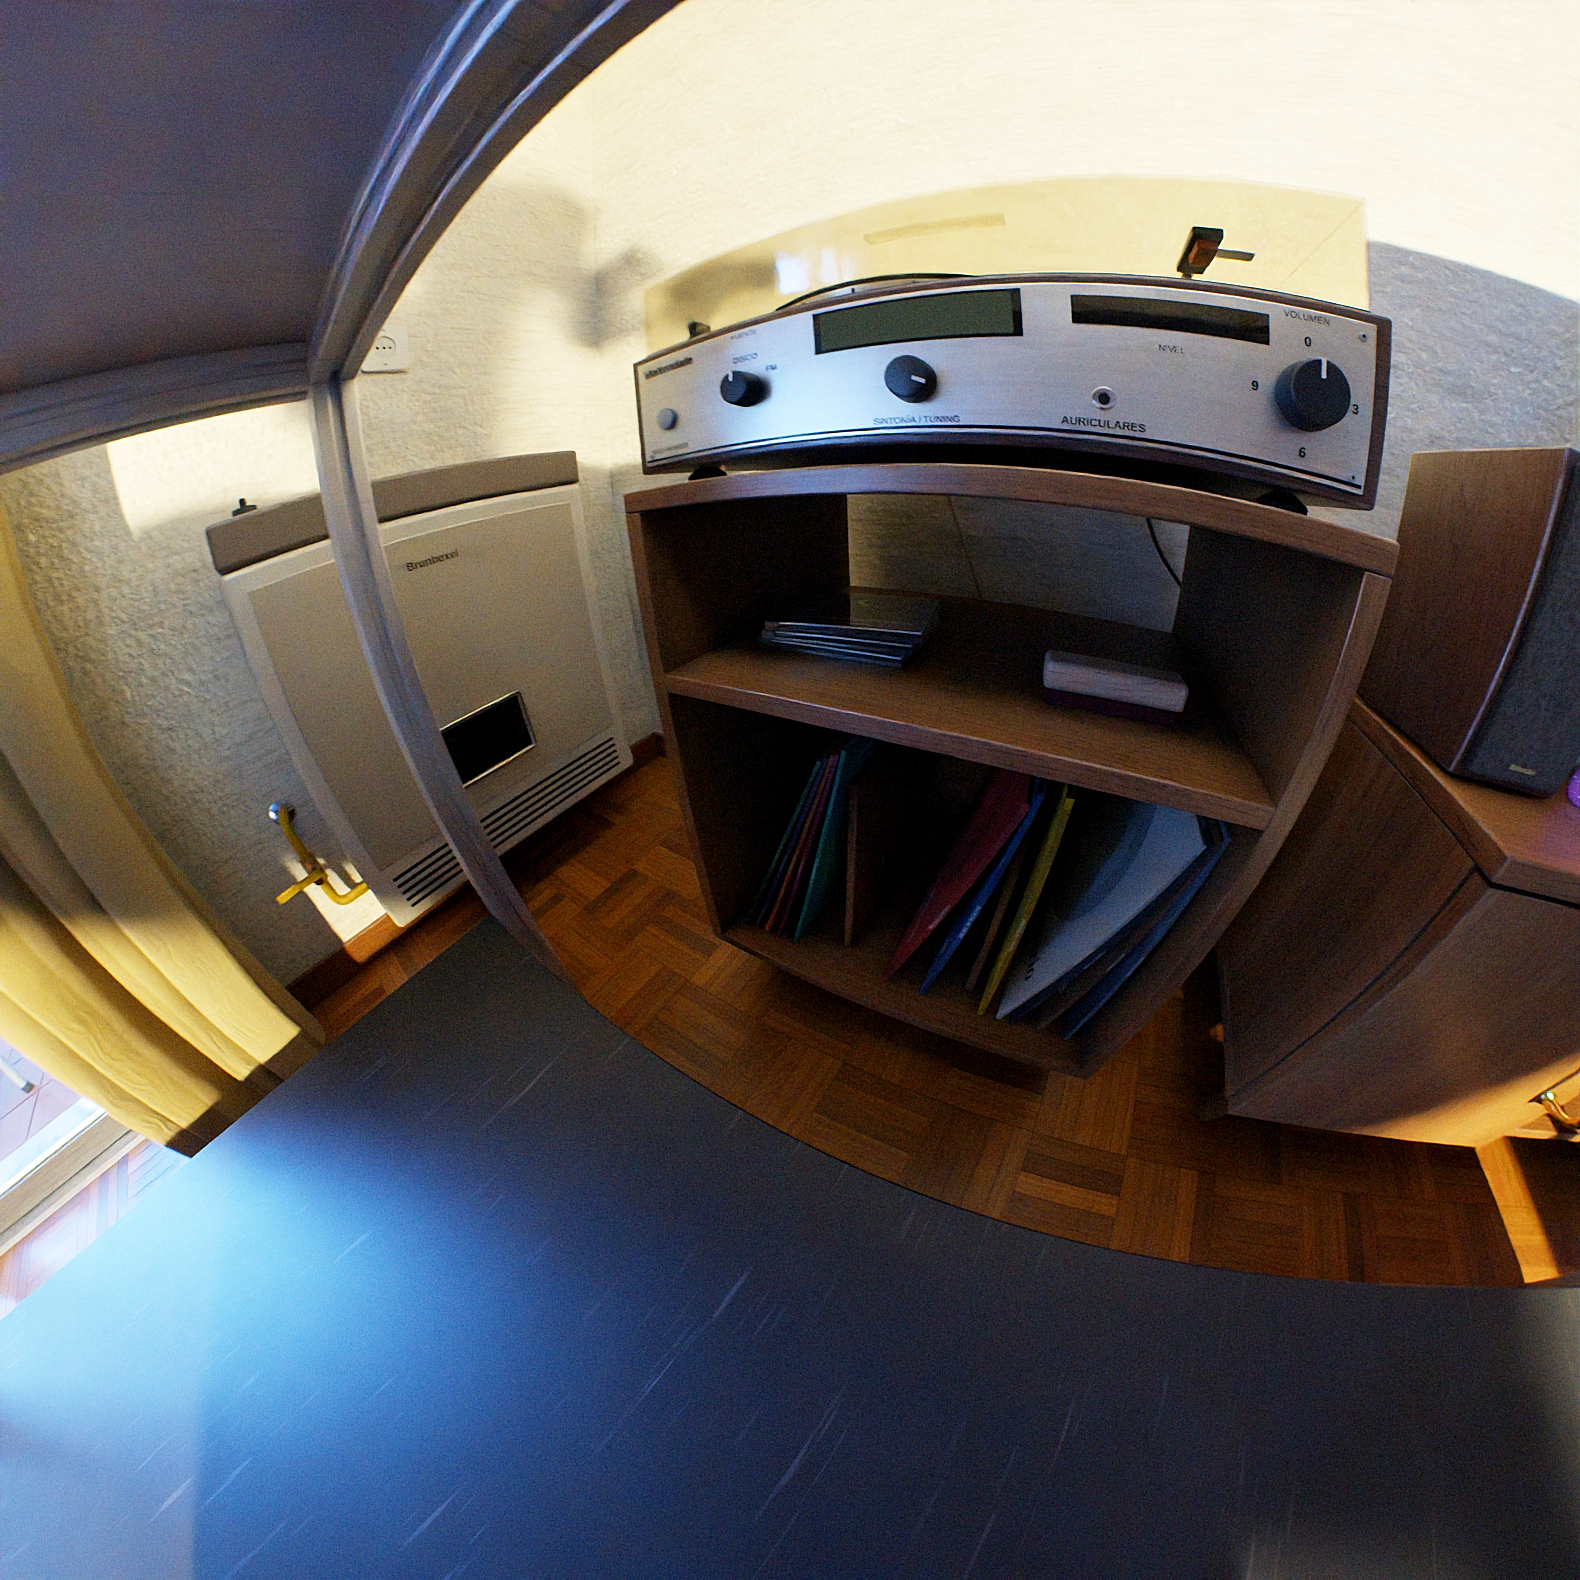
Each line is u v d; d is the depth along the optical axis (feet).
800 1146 0.841
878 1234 0.631
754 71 0.986
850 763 1.319
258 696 1.337
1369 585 0.359
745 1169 0.791
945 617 1.674
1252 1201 0.677
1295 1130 0.810
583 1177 0.739
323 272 0.353
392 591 0.950
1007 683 1.121
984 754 0.901
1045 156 0.851
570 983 1.774
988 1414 0.246
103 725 0.675
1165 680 0.840
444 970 1.253
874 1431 0.252
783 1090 1.555
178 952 0.709
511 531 1.924
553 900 2.525
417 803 1.776
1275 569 0.657
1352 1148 0.611
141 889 0.621
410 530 1.497
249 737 1.317
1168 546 1.478
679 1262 0.581
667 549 1.207
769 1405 0.309
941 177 1.100
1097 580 1.725
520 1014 1.147
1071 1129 1.208
